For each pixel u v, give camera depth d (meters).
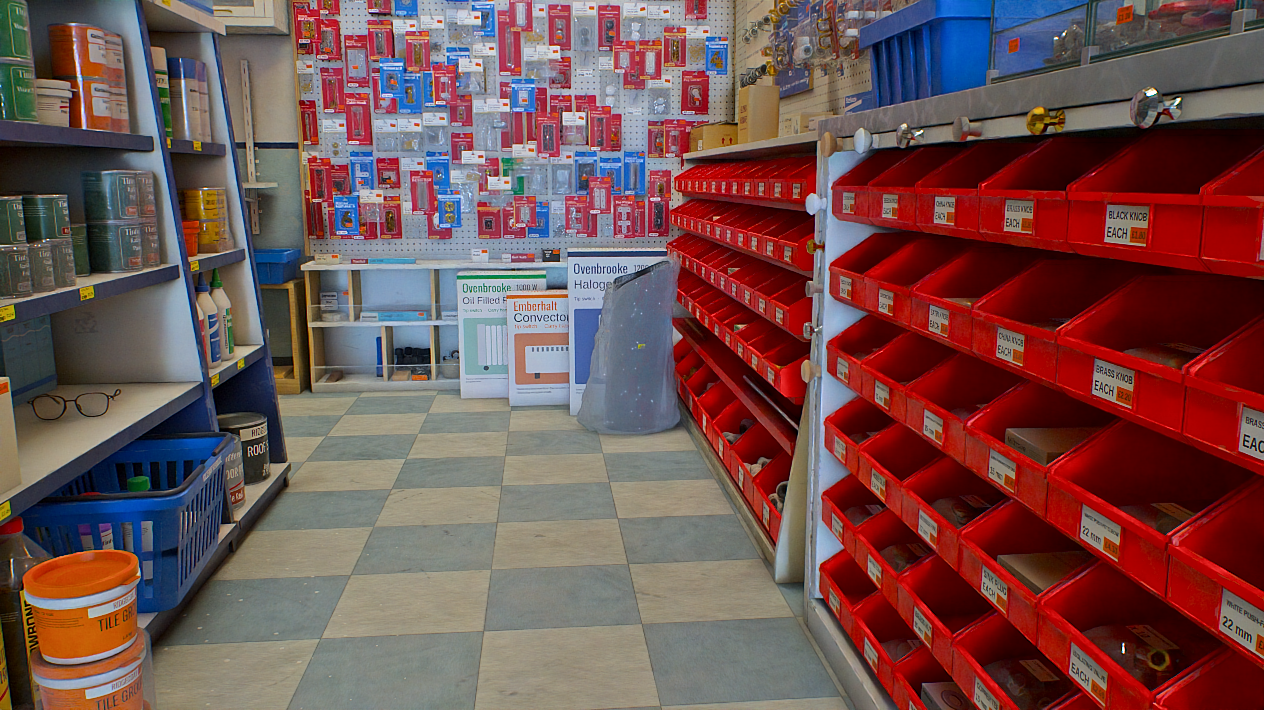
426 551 2.260
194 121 2.412
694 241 3.605
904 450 1.581
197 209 2.413
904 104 1.322
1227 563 0.798
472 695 1.630
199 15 2.321
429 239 4.074
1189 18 0.806
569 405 3.708
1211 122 1.088
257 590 2.047
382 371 4.062
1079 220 0.920
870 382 1.517
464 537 2.347
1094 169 0.935
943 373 1.360
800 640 1.821
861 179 1.693
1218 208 0.731
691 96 4.051
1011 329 1.058
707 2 4.016
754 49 3.632
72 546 1.906
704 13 3.989
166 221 2.113
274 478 2.578
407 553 2.248
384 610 1.951
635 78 4.010
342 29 3.897
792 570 2.077
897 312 1.396
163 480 2.099
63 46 1.843
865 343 1.745
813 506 1.825
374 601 1.993
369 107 3.915
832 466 1.786
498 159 4.011
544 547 2.283
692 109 4.066
